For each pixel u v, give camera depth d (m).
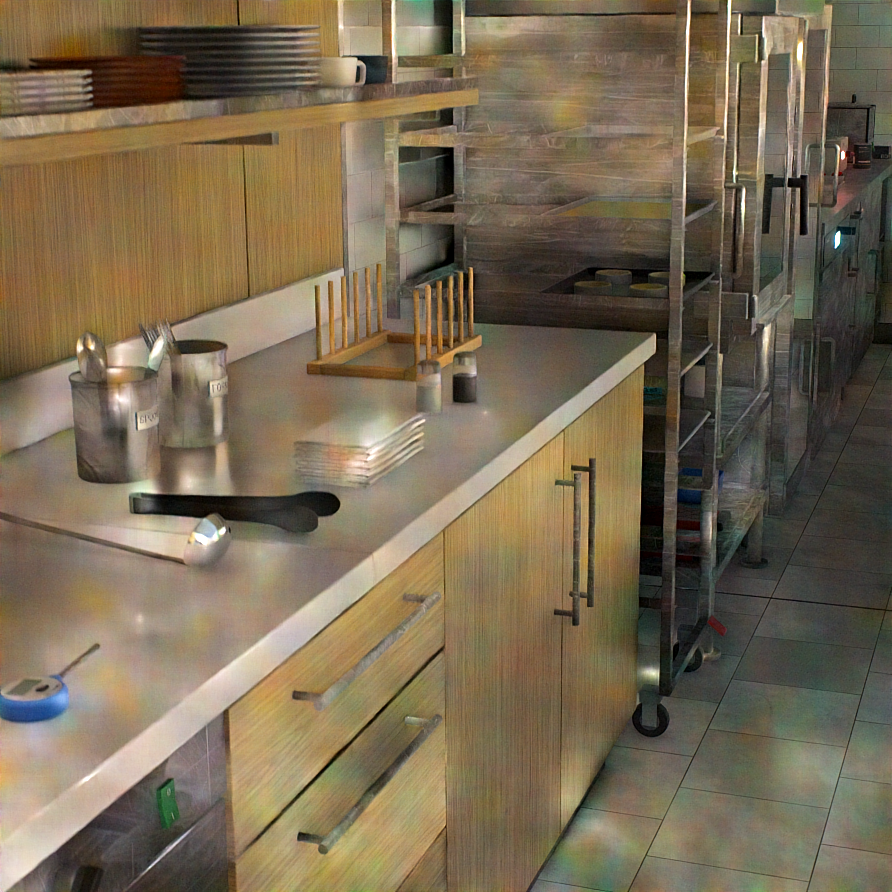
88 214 2.457
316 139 3.211
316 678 1.756
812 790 3.285
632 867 2.989
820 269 5.147
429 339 2.789
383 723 1.959
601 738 3.060
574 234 3.823
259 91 2.444
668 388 3.315
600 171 3.767
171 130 2.053
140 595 1.700
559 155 3.791
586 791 3.259
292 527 1.903
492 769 2.404
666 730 3.573
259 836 1.653
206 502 1.991
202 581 1.742
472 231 3.907
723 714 3.654
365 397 2.614
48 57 2.327
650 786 3.309
